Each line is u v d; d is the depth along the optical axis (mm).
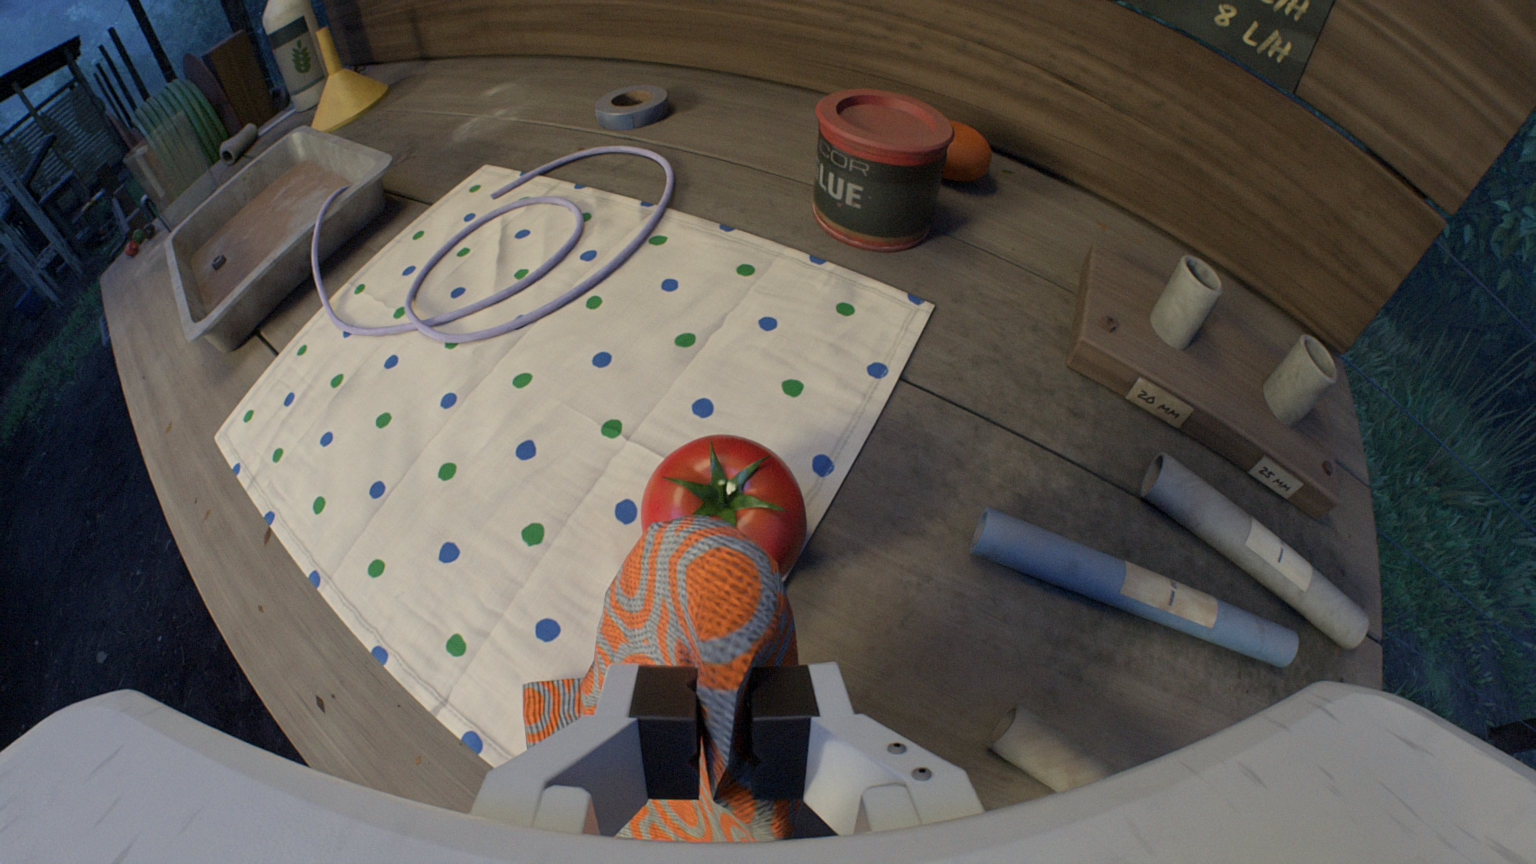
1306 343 217
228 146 513
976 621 216
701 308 303
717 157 393
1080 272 331
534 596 221
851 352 287
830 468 252
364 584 220
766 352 287
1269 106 225
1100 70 298
